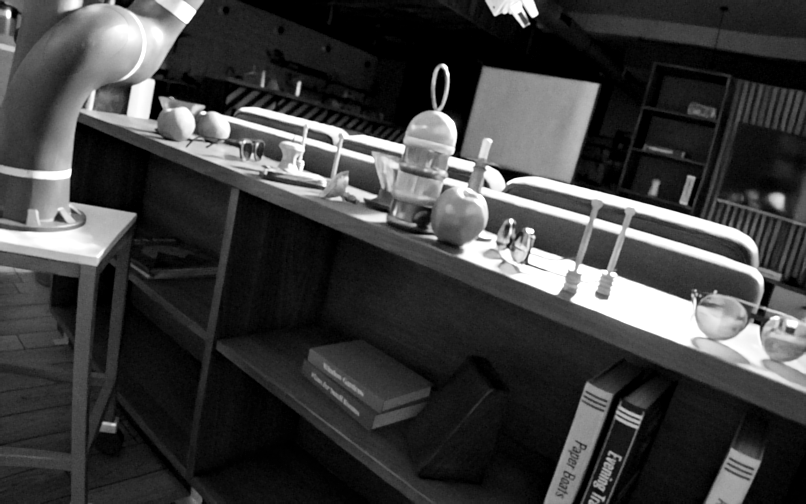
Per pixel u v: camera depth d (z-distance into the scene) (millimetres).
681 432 734
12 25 4013
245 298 1021
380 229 722
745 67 7454
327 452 1195
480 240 806
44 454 821
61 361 1472
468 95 13122
